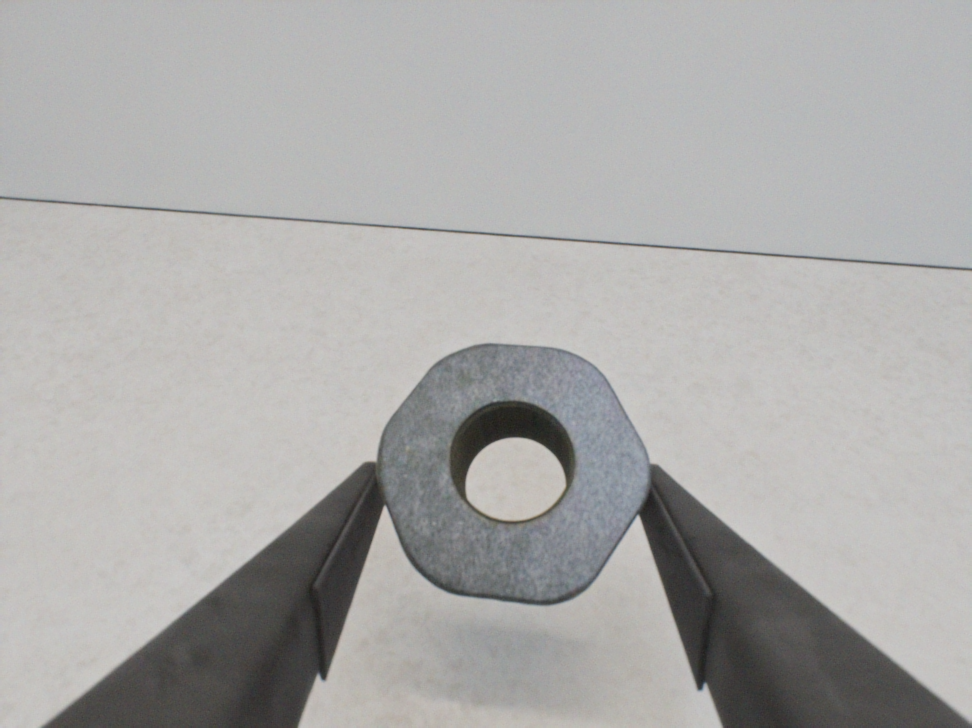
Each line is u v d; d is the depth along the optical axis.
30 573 0.226
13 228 0.389
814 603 0.094
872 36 0.298
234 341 0.316
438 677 0.202
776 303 0.345
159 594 0.221
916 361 0.312
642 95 0.327
